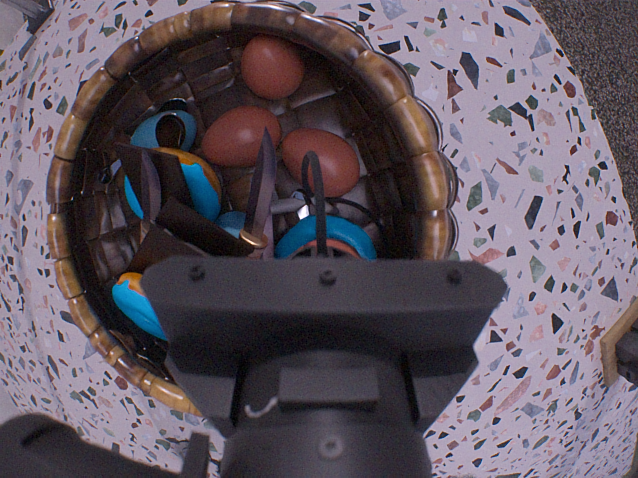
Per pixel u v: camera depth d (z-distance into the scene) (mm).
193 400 85
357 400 66
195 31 184
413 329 95
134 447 374
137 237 318
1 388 409
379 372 82
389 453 58
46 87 289
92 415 366
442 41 293
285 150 264
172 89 279
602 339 347
